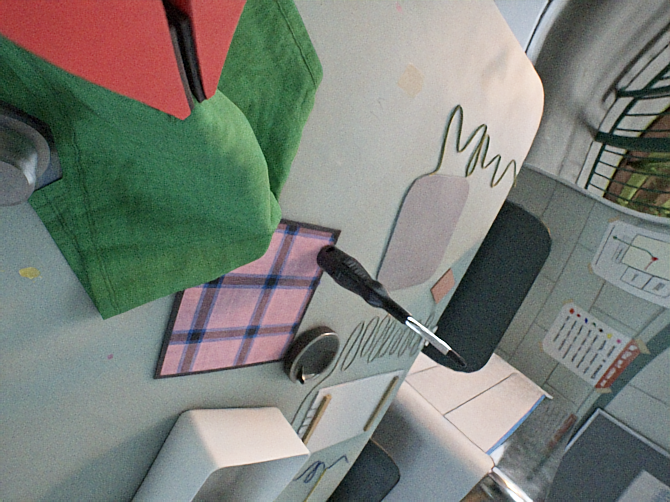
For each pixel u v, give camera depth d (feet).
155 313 0.827
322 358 1.341
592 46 6.620
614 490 4.062
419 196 1.248
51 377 0.716
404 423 2.807
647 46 8.332
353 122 0.921
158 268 0.752
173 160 0.500
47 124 0.516
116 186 0.636
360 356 1.560
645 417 3.918
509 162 1.573
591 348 4.313
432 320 1.853
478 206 1.578
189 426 0.989
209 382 1.050
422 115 1.070
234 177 0.519
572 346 4.522
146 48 0.184
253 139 0.490
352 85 0.864
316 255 1.061
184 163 0.483
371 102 0.926
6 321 0.612
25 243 0.573
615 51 7.433
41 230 0.582
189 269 0.790
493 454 2.519
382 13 0.810
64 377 0.737
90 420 0.835
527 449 2.708
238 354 1.057
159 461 1.027
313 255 1.053
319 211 0.996
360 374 1.644
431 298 1.729
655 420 3.884
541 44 5.378
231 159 0.450
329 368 1.443
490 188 1.570
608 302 4.221
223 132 0.375
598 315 4.303
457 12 0.950
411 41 0.907
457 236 1.587
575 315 4.552
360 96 0.895
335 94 0.847
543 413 3.431
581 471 4.214
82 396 0.790
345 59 0.817
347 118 0.903
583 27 5.988
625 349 4.024
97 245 0.663
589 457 4.165
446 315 2.189
